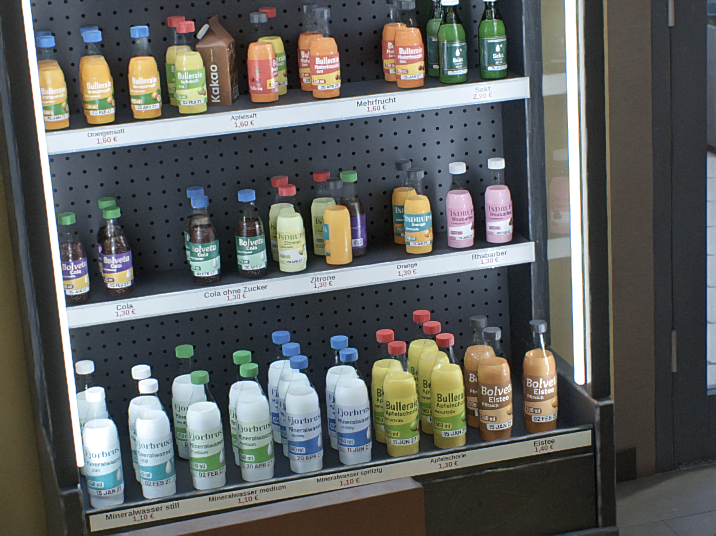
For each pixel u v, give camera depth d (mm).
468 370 3346
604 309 3181
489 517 3224
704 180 3818
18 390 3506
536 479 3229
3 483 3551
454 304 3587
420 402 3355
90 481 3109
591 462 3252
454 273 3568
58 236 3318
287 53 3343
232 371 3492
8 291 3444
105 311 3207
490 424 3291
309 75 3304
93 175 3304
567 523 3274
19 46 2760
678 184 3803
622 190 3757
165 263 3391
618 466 3939
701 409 3978
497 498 3217
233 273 3345
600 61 3044
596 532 3274
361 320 3539
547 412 3312
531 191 3411
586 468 3252
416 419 3251
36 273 2869
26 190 2827
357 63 3387
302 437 3190
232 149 3365
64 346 2954
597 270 3155
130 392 3445
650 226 3800
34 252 2859
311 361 3534
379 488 1952
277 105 3220
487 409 3284
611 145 3720
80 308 3193
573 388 3315
